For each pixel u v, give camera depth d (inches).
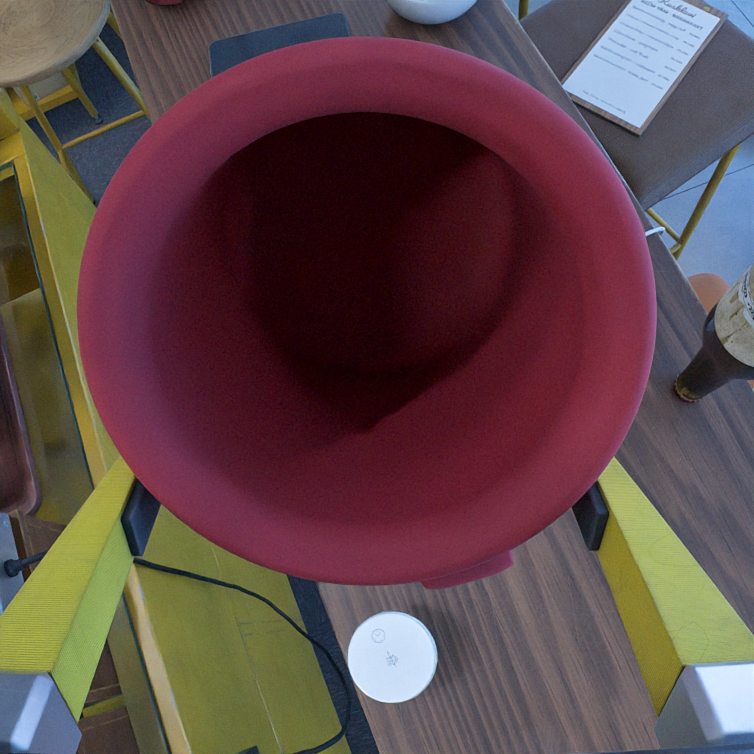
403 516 4.75
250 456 5.00
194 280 5.44
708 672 3.06
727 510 19.49
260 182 7.04
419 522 4.64
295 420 6.02
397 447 5.81
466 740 18.62
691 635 3.33
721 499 19.59
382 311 7.70
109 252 3.55
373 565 4.56
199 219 5.21
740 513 19.42
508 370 5.72
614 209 3.34
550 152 3.27
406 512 4.79
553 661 18.93
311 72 3.10
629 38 38.45
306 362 7.51
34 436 40.74
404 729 18.89
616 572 4.08
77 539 4.01
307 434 5.88
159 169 3.35
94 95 80.41
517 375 5.45
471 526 4.47
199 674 28.73
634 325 3.65
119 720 24.31
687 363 20.85
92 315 3.71
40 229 31.89
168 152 3.30
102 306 3.71
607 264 3.56
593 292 3.74
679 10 38.68
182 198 3.61
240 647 36.08
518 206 6.70
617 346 3.77
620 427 3.94
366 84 3.16
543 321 5.24
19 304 43.53
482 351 6.71
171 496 4.29
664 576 3.68
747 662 3.13
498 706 18.77
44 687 3.09
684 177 38.81
